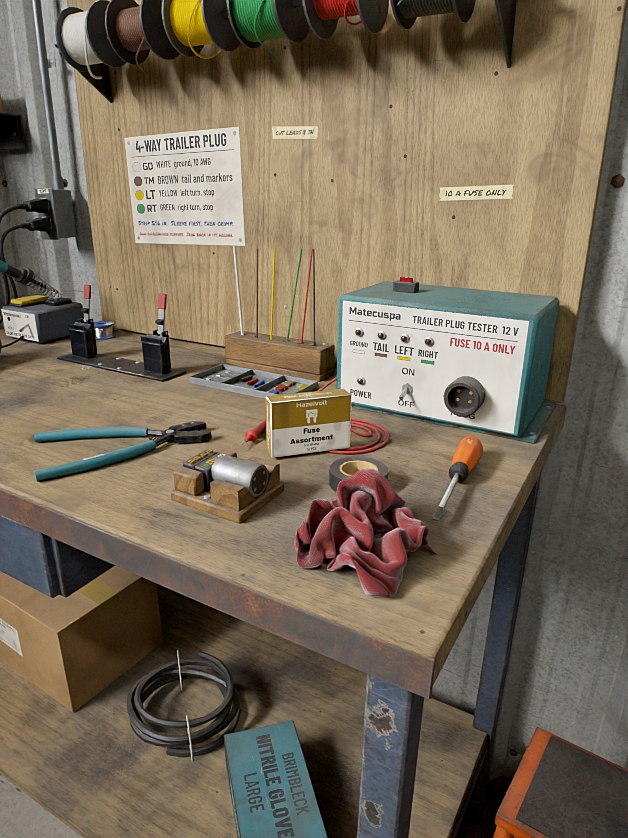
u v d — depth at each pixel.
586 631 1.038
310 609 0.460
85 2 1.094
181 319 1.222
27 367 1.062
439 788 1.003
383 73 0.868
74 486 0.641
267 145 1.000
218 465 0.600
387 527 0.536
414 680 0.426
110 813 0.955
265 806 0.899
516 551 0.960
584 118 0.759
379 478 0.549
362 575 0.461
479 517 0.587
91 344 1.099
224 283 1.137
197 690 1.201
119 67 1.102
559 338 0.861
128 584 1.204
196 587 0.520
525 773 0.774
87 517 0.581
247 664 1.270
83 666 1.141
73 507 0.599
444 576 0.497
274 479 0.619
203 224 1.118
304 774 0.951
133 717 1.074
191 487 0.595
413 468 0.689
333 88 0.912
